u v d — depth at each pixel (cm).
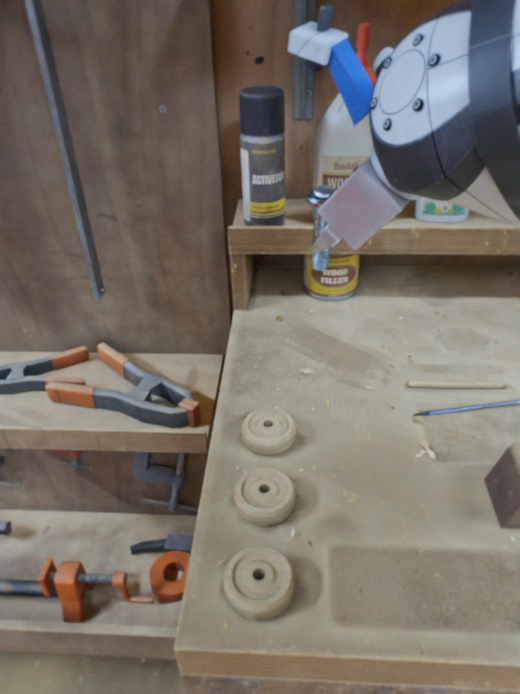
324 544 42.8
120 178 72.4
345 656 36.1
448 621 37.8
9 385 80.3
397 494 46.6
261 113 57.1
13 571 103.8
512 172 28.1
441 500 46.0
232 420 54.4
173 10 60.9
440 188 30.0
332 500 46.2
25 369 83.9
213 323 85.0
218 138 69.1
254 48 64.3
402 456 50.0
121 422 76.2
